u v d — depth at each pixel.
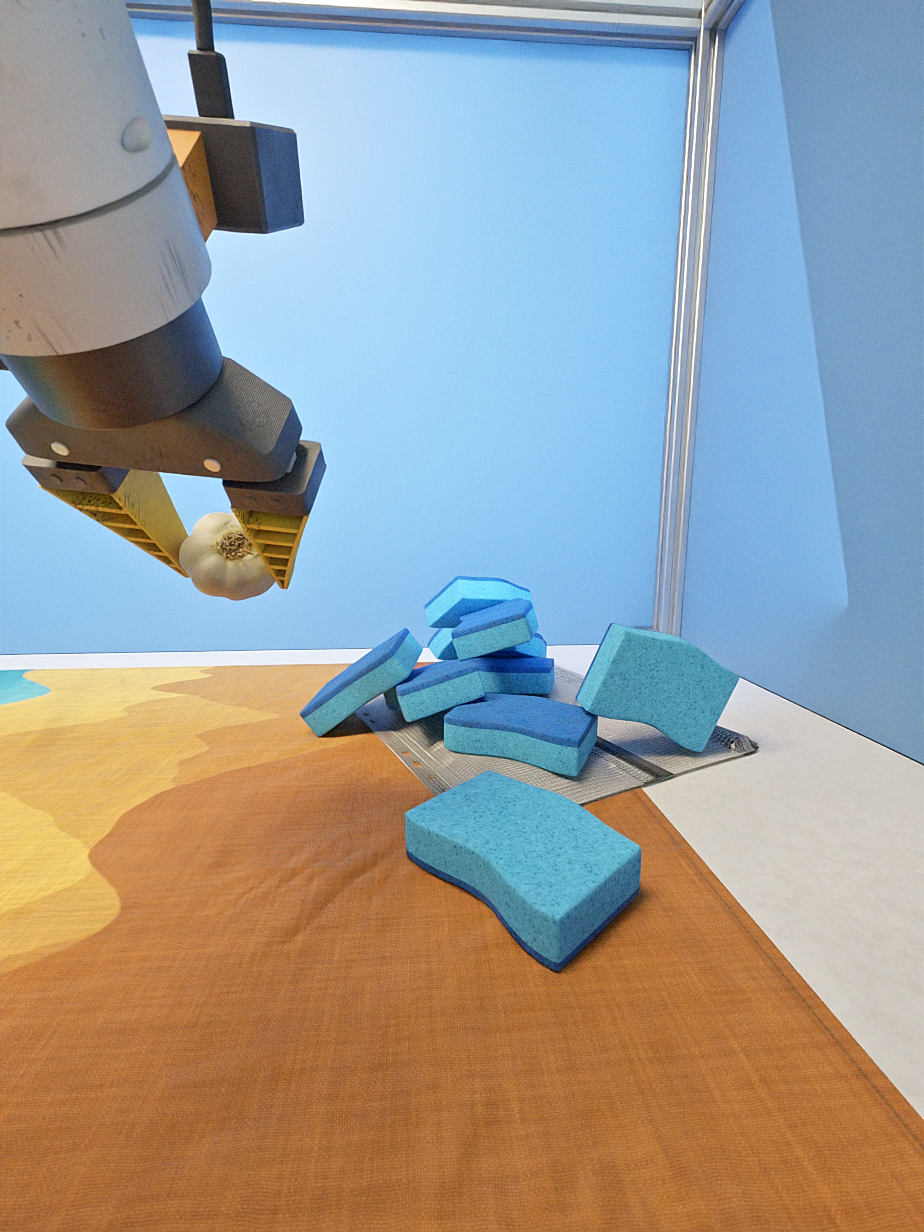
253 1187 0.143
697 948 0.223
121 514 0.242
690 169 0.651
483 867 0.242
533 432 0.717
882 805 0.336
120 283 0.134
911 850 0.290
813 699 0.500
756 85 0.571
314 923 0.237
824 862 0.280
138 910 0.245
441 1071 0.173
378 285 0.673
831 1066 0.174
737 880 0.266
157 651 0.735
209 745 0.425
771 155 0.549
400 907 0.247
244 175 0.191
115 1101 0.164
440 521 0.730
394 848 0.291
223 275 0.660
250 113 0.632
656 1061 0.176
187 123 0.184
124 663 0.676
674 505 0.717
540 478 0.729
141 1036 0.185
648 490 0.741
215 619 0.732
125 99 0.118
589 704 0.377
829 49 0.471
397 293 0.677
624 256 0.687
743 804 0.338
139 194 0.129
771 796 0.347
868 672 0.439
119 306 0.137
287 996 0.200
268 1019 0.191
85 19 0.106
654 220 0.682
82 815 0.324
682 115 0.663
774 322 0.547
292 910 0.245
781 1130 0.156
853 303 0.449
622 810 0.329
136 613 0.724
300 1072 0.173
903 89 0.401
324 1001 0.198
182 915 0.242
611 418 0.721
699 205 0.661
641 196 0.676
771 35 0.546
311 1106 0.163
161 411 0.169
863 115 0.437
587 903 0.216
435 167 0.655
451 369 0.697
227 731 0.454
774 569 0.552
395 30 0.623
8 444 0.677
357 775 0.375
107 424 0.165
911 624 0.400
